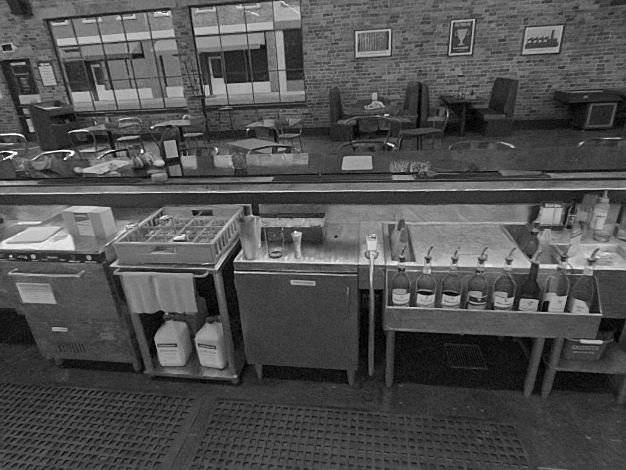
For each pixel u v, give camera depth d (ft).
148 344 7.357
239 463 5.550
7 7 31.280
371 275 5.132
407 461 5.406
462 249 5.954
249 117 31.993
